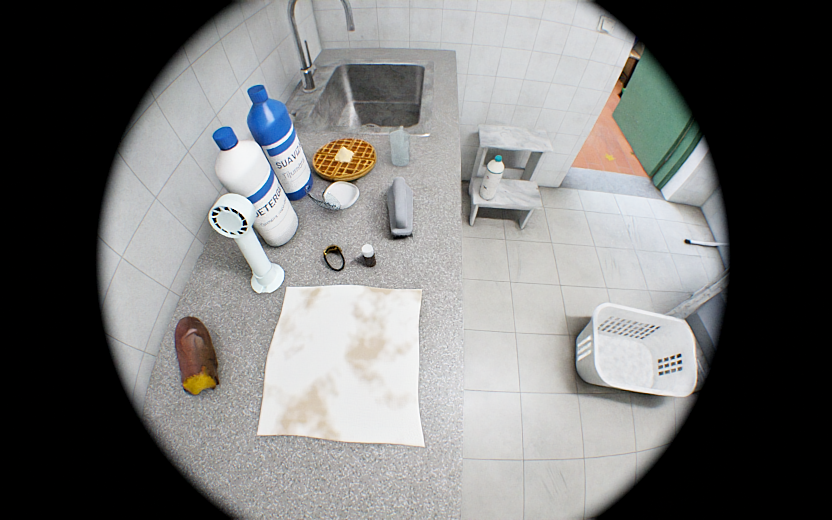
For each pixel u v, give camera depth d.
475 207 1.635
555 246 1.710
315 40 1.195
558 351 1.383
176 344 0.449
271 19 0.822
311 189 0.713
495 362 1.359
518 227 1.783
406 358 0.496
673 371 1.302
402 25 1.170
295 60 1.045
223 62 0.653
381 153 0.784
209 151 0.666
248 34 0.726
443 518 0.374
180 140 0.565
